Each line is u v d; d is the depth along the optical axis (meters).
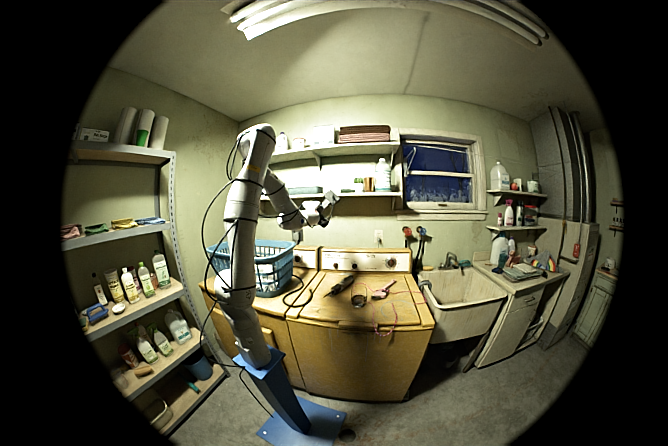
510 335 0.618
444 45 0.507
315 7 0.243
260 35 0.472
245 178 0.352
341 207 1.373
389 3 0.211
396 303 0.742
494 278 0.845
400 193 1.039
